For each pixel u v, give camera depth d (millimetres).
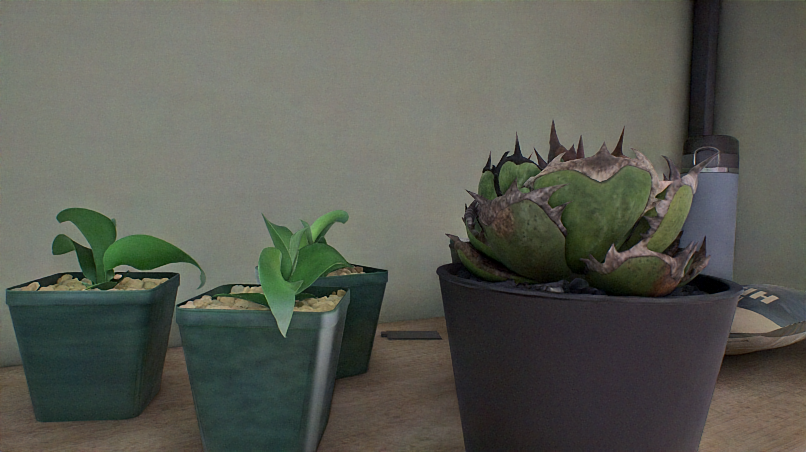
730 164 837
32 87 484
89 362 359
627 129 922
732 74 980
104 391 365
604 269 229
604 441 222
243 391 309
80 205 509
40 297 347
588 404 219
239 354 305
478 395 250
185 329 304
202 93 560
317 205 634
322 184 635
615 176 236
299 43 611
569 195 240
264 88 593
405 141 692
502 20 765
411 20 686
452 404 412
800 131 893
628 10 906
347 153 650
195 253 565
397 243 694
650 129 956
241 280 592
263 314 300
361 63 653
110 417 368
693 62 987
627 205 236
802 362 547
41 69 487
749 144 957
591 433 222
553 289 237
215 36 563
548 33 813
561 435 226
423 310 721
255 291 379
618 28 896
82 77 504
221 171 574
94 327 356
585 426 222
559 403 223
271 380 308
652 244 259
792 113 902
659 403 220
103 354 360
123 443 336
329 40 630
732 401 432
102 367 361
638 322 210
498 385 238
